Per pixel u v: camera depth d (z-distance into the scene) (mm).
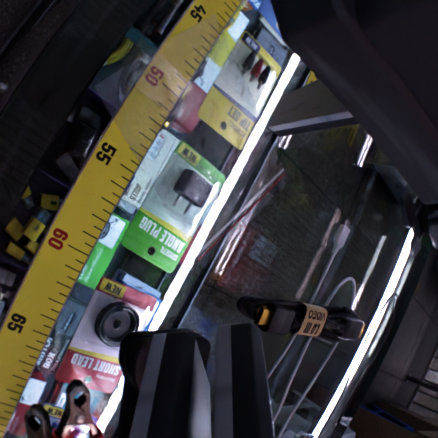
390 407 2709
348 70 115
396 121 124
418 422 2496
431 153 128
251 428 58
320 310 327
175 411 65
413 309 2896
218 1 233
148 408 66
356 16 101
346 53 110
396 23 94
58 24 197
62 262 206
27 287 196
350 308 364
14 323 193
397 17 92
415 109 116
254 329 85
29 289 196
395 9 91
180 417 64
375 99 120
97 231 215
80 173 204
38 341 203
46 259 200
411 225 429
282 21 115
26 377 201
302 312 318
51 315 206
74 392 207
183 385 72
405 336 2916
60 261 205
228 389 68
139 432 61
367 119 130
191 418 67
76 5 191
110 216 219
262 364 75
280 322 280
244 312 285
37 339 203
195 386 77
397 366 2966
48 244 199
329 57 114
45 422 193
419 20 89
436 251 2982
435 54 96
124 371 233
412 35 95
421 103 114
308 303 341
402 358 2995
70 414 207
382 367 2759
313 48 114
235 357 76
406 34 95
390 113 122
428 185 144
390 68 108
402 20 92
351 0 101
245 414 61
